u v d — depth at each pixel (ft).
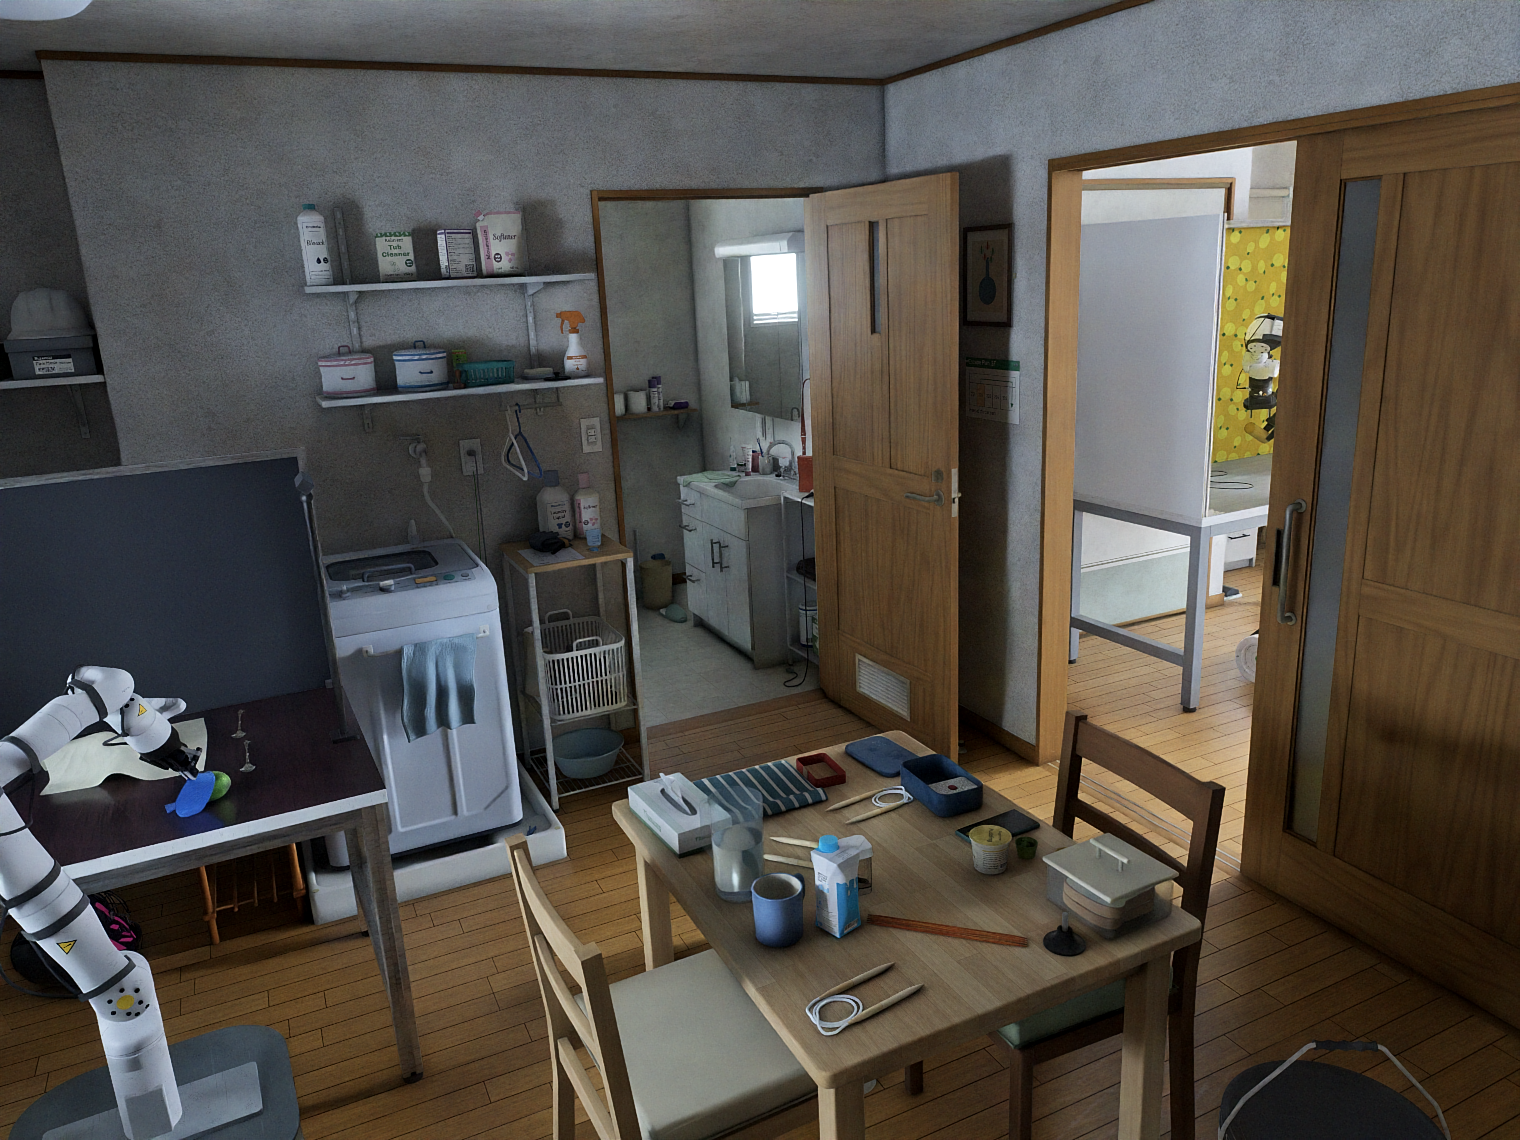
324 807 7.299
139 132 10.137
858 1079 4.991
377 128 11.001
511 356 12.081
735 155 12.703
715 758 13.238
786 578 15.850
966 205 12.263
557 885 10.625
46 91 10.603
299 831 7.321
